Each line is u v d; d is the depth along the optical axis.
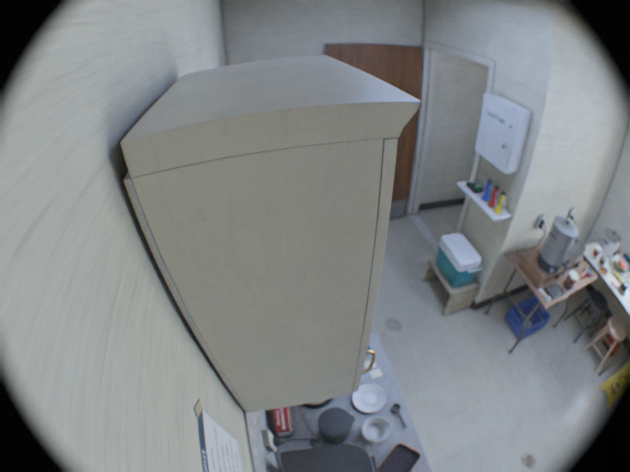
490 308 2.635
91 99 0.230
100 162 0.258
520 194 1.845
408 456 1.008
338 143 0.337
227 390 0.655
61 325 0.159
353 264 0.462
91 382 0.175
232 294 0.447
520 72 1.508
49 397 0.117
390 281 2.995
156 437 0.247
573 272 1.765
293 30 2.277
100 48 0.231
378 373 1.347
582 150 1.715
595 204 2.236
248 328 0.506
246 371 0.599
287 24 2.229
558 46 1.143
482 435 1.708
